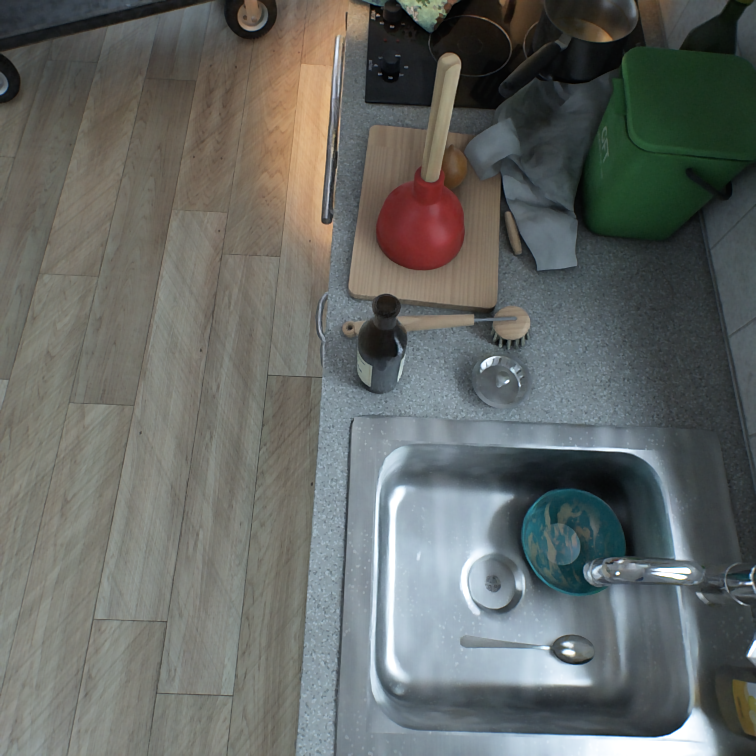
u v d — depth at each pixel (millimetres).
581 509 883
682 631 704
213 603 1530
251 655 1489
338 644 685
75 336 1790
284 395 1745
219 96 2156
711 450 782
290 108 2147
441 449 786
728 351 837
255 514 1616
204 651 1488
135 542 1578
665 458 775
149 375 1752
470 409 796
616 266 887
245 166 2045
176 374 1756
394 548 879
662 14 1081
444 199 796
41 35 1867
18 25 1854
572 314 854
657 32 1073
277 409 1728
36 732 1412
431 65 1016
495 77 1011
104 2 1903
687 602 711
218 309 1840
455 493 912
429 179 752
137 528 1591
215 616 1518
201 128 2099
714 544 737
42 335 1787
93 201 1970
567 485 917
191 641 1495
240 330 1816
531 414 796
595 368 824
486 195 908
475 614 853
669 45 1050
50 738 1408
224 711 1441
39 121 2085
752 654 534
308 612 696
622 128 753
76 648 1480
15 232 1916
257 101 2154
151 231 1935
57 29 1872
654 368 827
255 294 1864
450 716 712
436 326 796
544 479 905
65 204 1962
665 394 814
